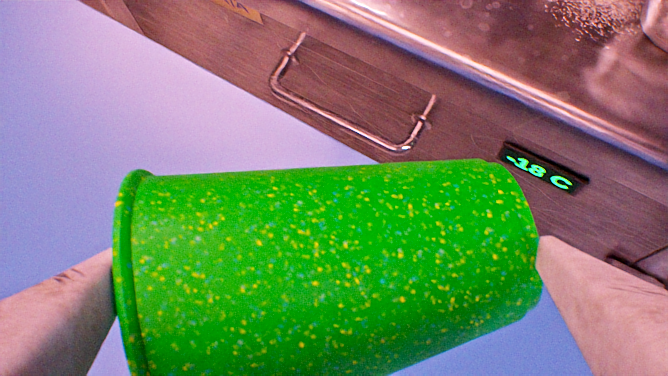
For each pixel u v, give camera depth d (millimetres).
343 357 142
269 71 557
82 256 365
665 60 326
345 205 147
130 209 141
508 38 336
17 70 414
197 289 132
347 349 141
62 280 121
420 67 357
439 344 153
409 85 437
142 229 137
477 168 162
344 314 139
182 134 390
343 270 139
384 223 145
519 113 343
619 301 110
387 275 141
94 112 400
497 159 459
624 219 441
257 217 142
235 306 133
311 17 375
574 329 125
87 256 365
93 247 367
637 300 109
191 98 399
